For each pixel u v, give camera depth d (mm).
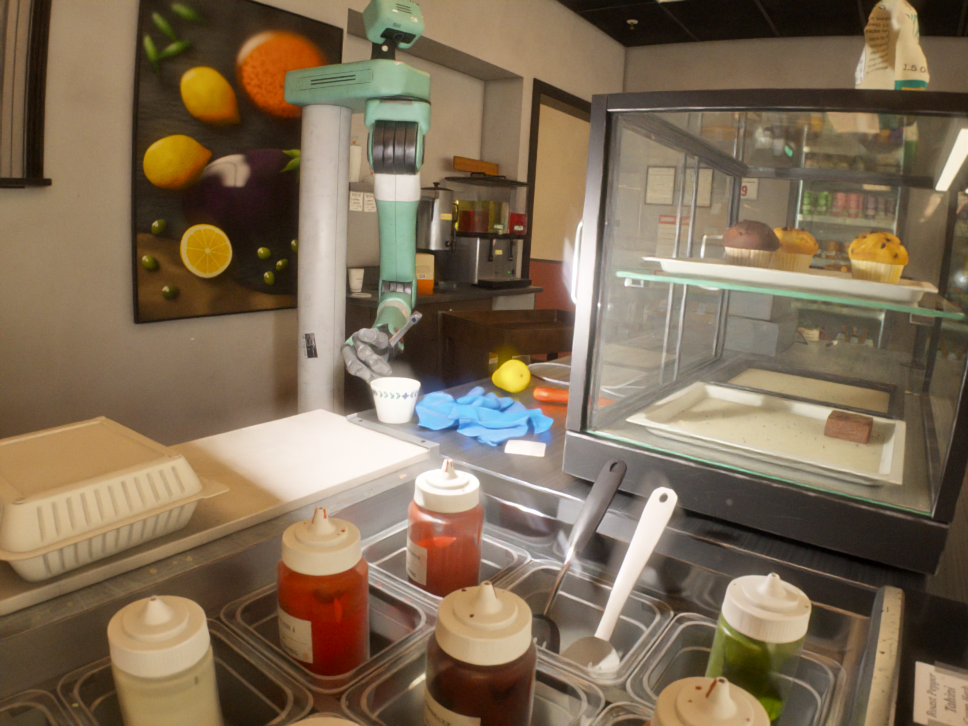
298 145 2469
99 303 1946
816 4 3349
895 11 582
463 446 945
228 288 2328
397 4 1269
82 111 1774
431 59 3393
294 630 527
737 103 631
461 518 663
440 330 3105
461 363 3293
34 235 1730
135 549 552
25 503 459
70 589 490
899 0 580
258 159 2330
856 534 613
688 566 628
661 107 682
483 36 3321
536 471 862
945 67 3448
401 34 1297
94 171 1849
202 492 596
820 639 552
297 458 815
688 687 366
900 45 592
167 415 2221
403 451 868
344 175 1455
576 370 795
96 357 1966
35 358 1795
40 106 1649
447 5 3045
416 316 1257
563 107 4253
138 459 579
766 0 3423
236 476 742
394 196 1426
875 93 548
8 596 447
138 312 2041
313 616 520
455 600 454
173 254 2118
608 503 702
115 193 1923
